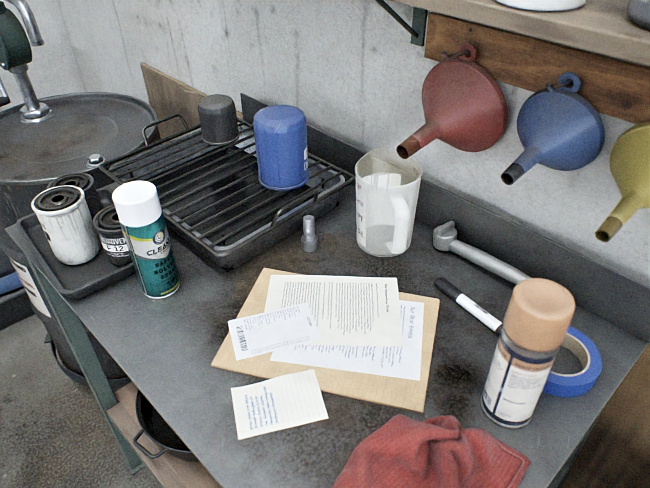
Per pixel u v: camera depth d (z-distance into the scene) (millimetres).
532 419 680
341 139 1138
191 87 1498
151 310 834
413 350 763
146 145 1103
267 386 721
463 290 862
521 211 889
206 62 1387
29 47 1310
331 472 629
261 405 699
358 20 954
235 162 1053
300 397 707
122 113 1461
